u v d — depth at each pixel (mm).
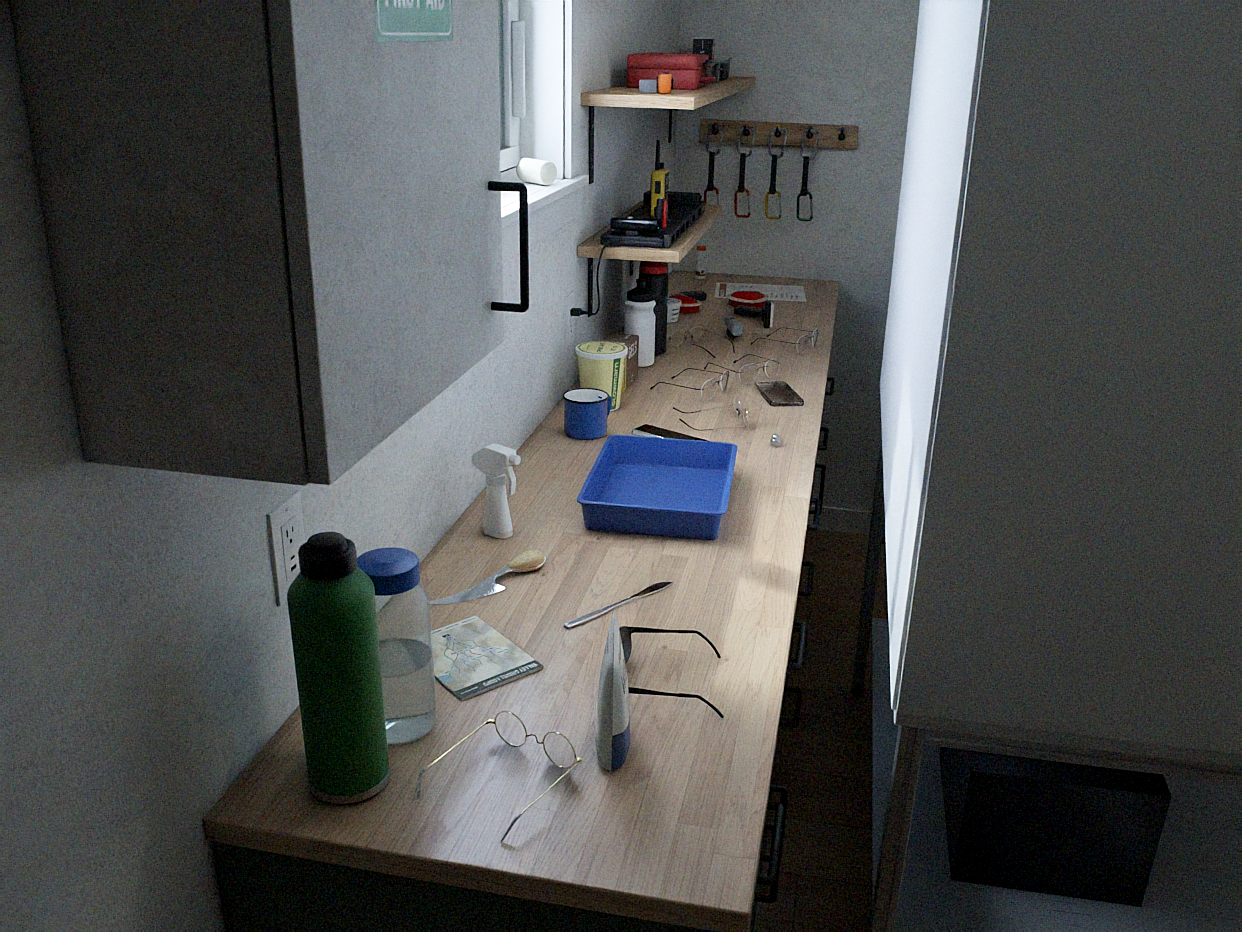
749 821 1118
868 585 2807
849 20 3288
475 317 1131
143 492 962
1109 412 1172
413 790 1152
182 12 724
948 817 2088
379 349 904
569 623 1477
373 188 862
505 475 1701
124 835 978
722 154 3513
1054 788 1858
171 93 747
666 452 2009
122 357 834
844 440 3781
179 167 766
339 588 1046
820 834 2417
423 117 945
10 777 827
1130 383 1156
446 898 1082
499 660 1387
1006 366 1176
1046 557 1246
